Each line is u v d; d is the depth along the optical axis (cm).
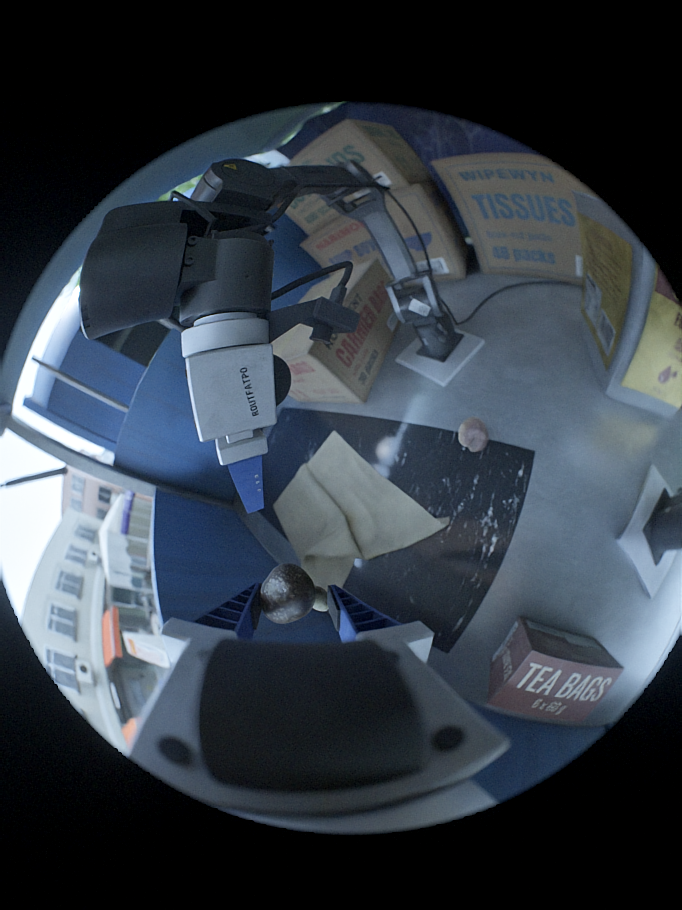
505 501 26.4
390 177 15.9
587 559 15.3
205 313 7.2
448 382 38.3
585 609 12.4
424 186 17.0
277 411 74.6
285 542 50.6
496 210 14.8
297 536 48.4
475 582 25.2
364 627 7.5
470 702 16.3
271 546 53.4
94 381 28.3
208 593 25.4
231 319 7.8
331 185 7.3
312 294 50.1
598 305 10.0
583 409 20.5
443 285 47.7
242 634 6.0
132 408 38.4
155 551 25.3
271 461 65.3
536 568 20.4
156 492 44.8
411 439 39.4
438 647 23.9
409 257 22.8
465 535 28.6
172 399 48.3
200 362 7.7
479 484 29.7
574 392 21.9
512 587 21.7
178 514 42.9
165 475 52.1
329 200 13.8
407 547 33.4
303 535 47.4
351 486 43.9
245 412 10.4
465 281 43.0
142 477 44.8
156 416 45.6
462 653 21.5
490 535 26.3
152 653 230.8
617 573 10.5
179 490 55.3
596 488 17.2
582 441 20.1
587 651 6.4
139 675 263.9
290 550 48.8
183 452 55.7
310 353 34.7
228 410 9.8
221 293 6.6
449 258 38.1
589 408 19.6
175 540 32.6
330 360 38.5
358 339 42.2
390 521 36.5
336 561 40.1
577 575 15.6
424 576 30.0
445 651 22.9
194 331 7.3
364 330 42.6
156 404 44.6
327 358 37.9
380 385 48.7
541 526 22.0
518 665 10.2
